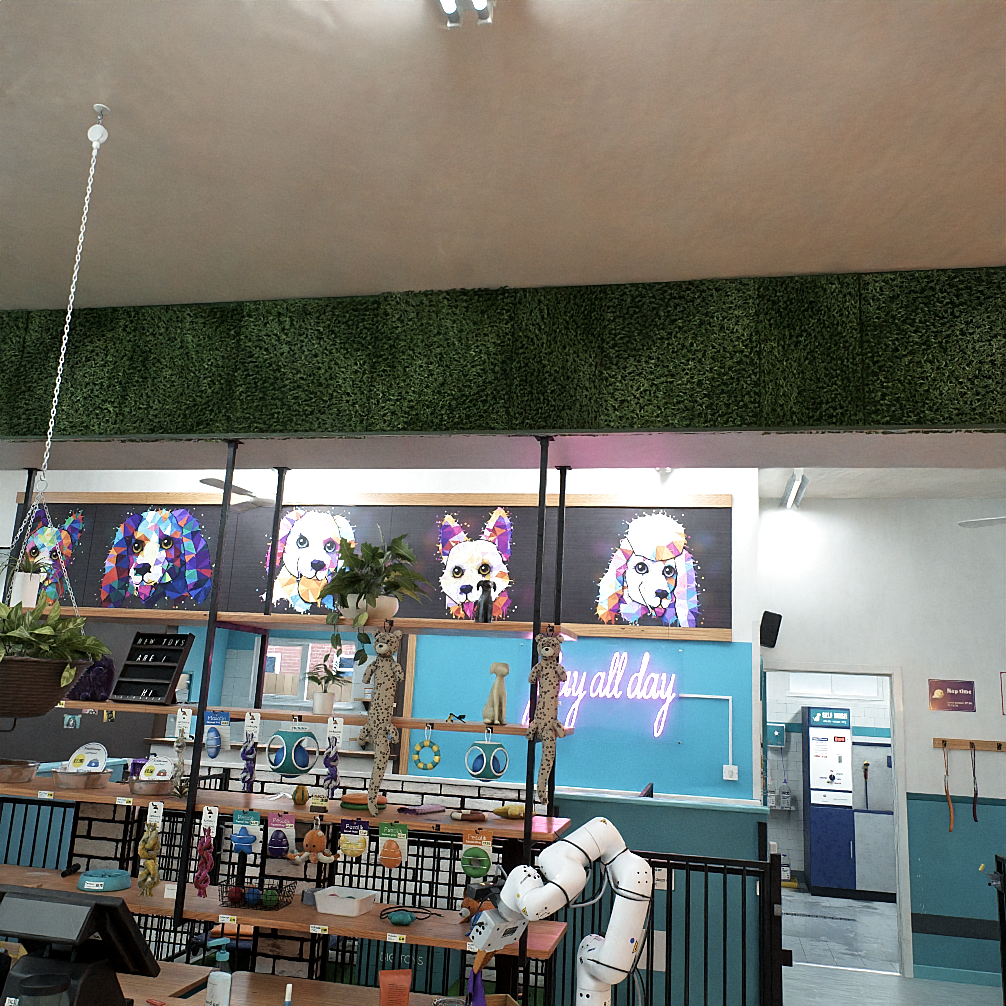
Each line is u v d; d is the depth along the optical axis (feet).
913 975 20.994
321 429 12.434
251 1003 11.501
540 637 11.300
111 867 13.716
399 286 12.505
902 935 21.204
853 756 32.229
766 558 23.675
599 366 11.840
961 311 11.081
